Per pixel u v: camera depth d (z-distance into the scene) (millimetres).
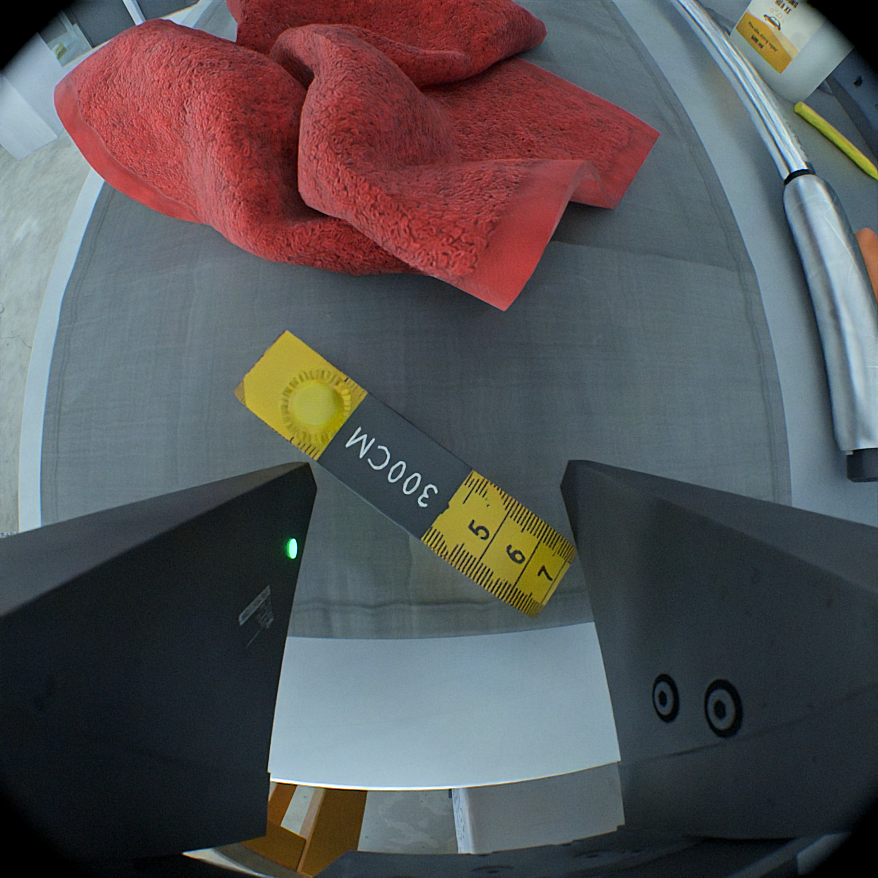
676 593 51
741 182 139
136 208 123
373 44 101
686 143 139
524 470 116
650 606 58
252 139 83
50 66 820
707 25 129
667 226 130
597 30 151
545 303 123
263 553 71
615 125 129
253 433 114
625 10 160
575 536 97
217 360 117
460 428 117
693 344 124
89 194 125
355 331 119
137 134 81
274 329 118
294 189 108
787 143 117
